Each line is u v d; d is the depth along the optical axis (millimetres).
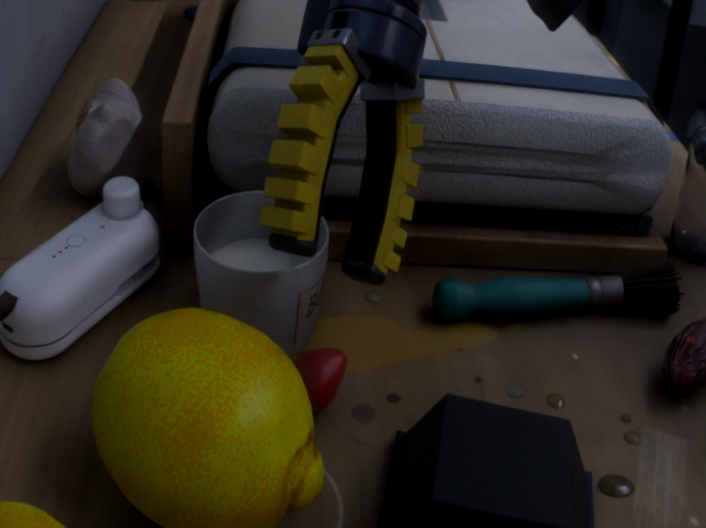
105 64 693
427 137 464
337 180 472
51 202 510
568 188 483
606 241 498
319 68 362
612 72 530
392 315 453
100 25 769
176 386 287
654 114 515
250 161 461
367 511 344
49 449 350
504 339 445
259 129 454
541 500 294
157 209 515
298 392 306
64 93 641
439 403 339
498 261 495
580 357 438
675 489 366
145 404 287
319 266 403
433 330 444
